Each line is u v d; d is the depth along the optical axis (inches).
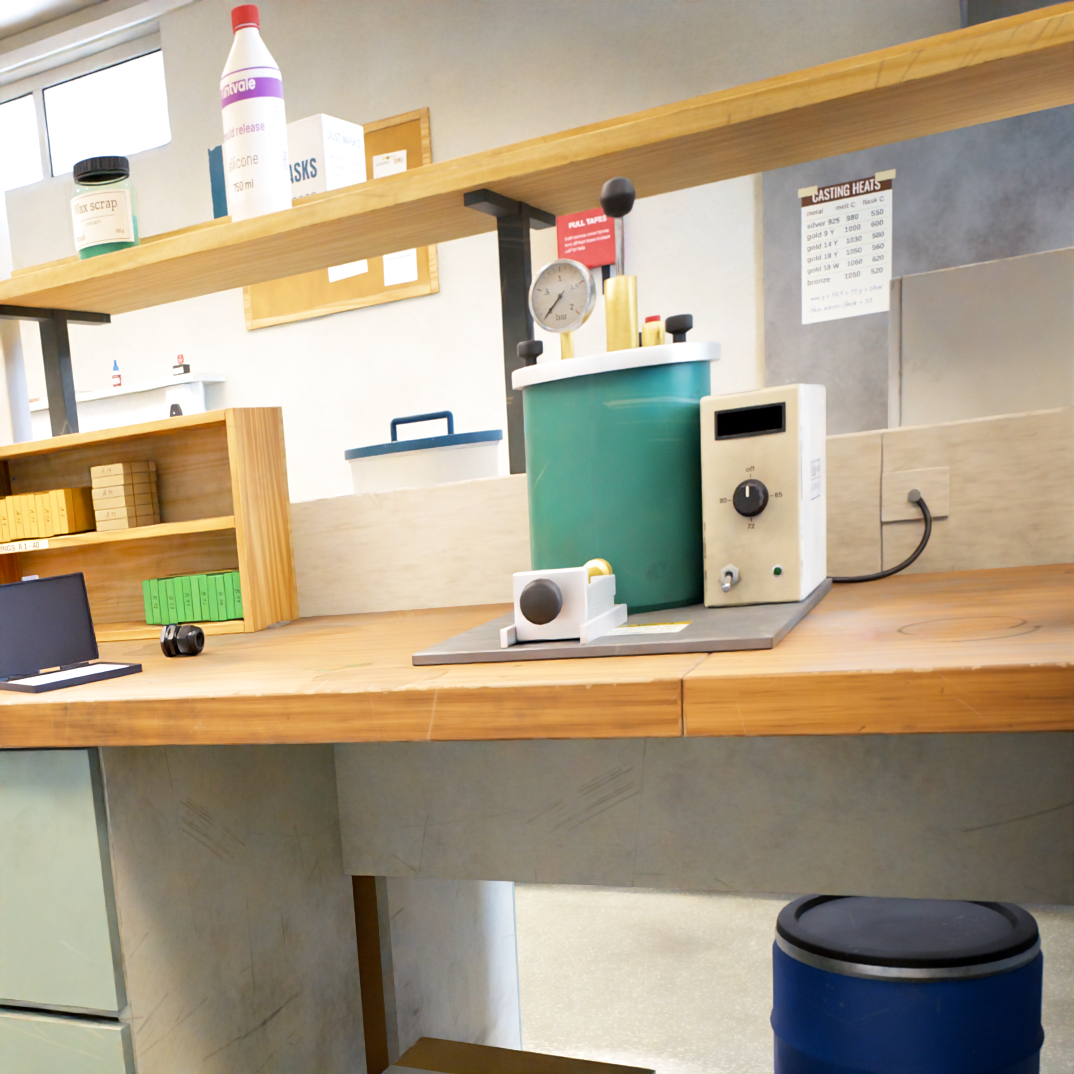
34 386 191.39
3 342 74.65
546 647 43.00
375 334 164.05
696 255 143.94
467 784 63.89
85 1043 52.78
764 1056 100.49
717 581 46.88
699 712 37.01
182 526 63.76
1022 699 33.00
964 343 55.69
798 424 44.50
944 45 45.89
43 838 51.51
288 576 65.97
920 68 46.37
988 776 52.59
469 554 62.91
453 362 159.92
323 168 64.89
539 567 50.68
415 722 41.43
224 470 66.90
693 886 59.47
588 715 38.62
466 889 83.98
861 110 50.10
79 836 50.57
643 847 60.23
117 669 52.78
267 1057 61.87
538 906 140.35
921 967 64.02
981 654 34.69
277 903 62.38
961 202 130.56
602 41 143.95
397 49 155.09
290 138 65.48
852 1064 66.43
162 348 179.49
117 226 65.60
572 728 38.94
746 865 58.10
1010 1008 64.25
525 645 43.89
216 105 167.90
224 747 57.87
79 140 183.55
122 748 51.26
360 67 157.72
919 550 52.30
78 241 66.45
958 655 34.96
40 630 54.93
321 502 66.17
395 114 156.87
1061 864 51.99
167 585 65.80
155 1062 53.74
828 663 36.19
